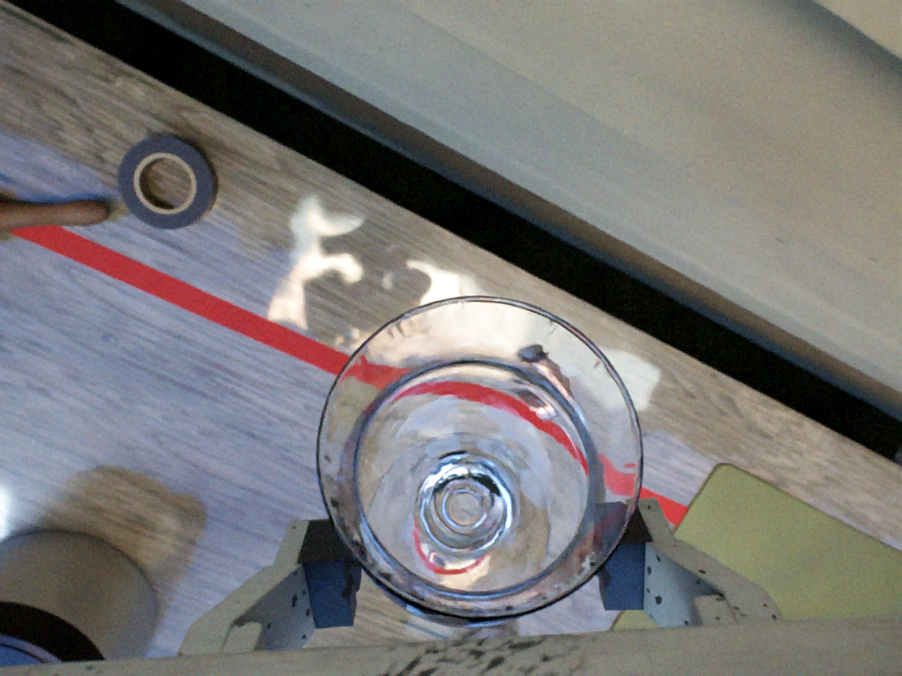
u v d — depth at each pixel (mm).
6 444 520
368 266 516
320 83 592
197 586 564
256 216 499
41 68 461
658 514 147
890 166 139
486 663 103
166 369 519
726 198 248
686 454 583
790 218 197
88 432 524
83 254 492
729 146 169
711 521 598
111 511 541
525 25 158
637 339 553
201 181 471
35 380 510
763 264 312
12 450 521
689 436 579
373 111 599
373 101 498
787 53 118
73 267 494
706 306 921
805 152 152
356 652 108
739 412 578
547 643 106
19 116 467
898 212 158
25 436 520
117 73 467
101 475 533
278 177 494
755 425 583
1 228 459
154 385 521
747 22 115
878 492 612
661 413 571
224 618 126
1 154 471
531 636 109
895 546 628
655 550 137
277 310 517
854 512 614
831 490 606
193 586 564
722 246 316
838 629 104
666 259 543
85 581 498
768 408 580
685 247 413
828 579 625
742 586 124
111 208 487
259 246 504
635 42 140
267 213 499
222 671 105
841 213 175
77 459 528
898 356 421
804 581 623
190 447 535
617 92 169
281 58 570
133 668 108
